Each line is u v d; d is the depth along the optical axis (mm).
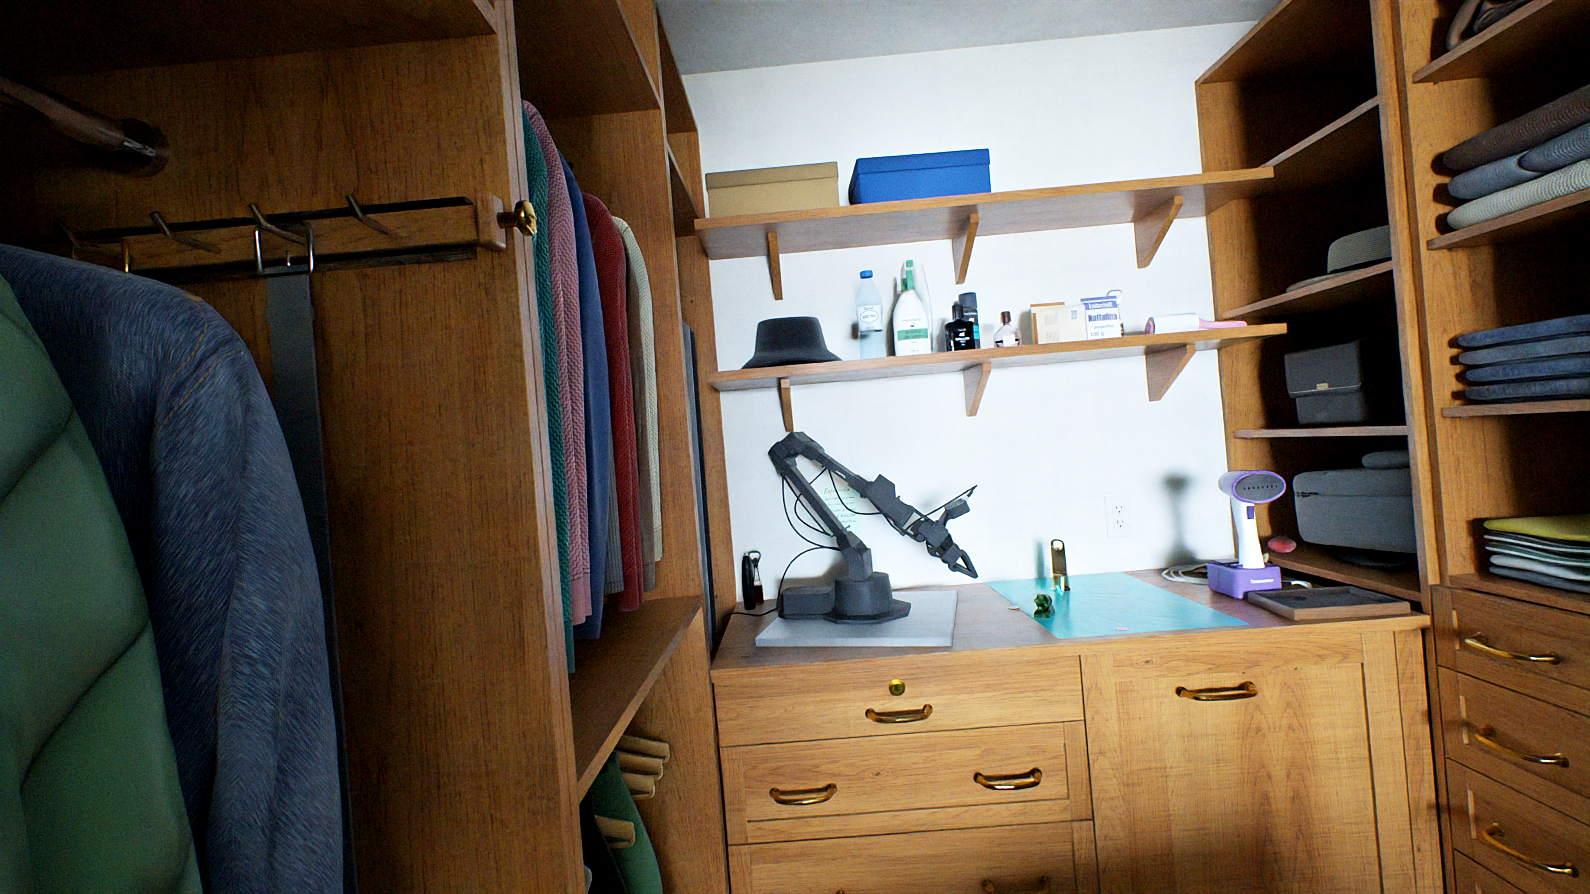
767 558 1865
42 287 318
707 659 1280
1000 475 1852
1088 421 1847
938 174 1625
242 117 534
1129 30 1836
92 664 248
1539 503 1242
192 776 309
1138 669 1297
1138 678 1297
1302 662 1291
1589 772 1031
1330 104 1813
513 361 529
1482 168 1151
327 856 342
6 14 465
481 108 530
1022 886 1309
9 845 205
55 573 239
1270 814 1299
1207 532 1840
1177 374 1718
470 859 530
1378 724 1287
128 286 321
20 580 226
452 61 531
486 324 530
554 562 556
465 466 530
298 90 533
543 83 1158
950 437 1855
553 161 792
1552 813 1081
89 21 478
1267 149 1817
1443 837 1277
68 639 242
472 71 530
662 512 1276
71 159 537
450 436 530
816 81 1864
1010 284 1852
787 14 1646
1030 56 1851
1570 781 1058
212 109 535
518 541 529
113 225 536
